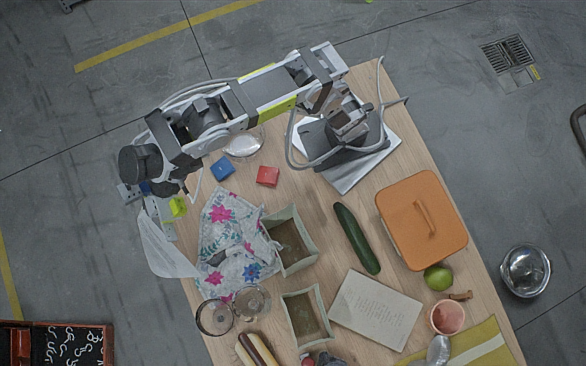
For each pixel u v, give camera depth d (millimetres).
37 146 2149
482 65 2284
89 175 2109
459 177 2118
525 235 2045
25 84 2244
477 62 2288
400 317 1107
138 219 934
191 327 1931
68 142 2154
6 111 2202
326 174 1201
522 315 1945
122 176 744
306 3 2370
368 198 1198
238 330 1108
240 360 1088
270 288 1136
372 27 2333
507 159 2145
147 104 2207
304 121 1240
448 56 2293
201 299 1127
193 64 2267
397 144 1225
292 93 755
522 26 2361
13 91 2233
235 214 1180
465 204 2084
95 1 2383
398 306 1114
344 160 1201
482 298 1129
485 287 1136
